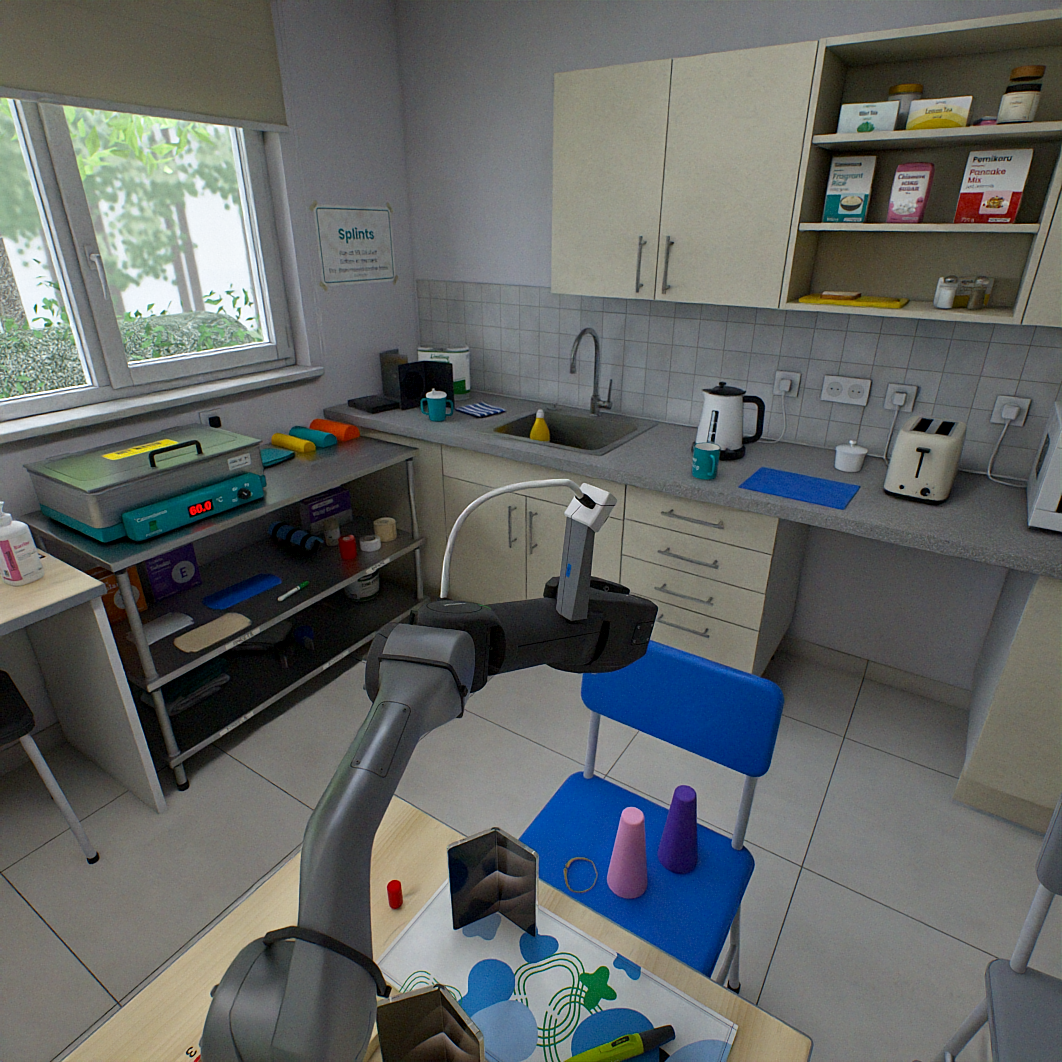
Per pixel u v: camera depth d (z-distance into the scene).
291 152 2.431
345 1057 0.343
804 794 2.038
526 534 2.493
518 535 2.510
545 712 2.374
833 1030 1.442
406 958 0.841
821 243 2.108
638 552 2.240
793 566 2.364
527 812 1.971
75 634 1.802
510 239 2.743
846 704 2.421
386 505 2.866
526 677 2.557
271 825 1.925
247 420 2.534
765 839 1.889
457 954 0.846
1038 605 1.646
